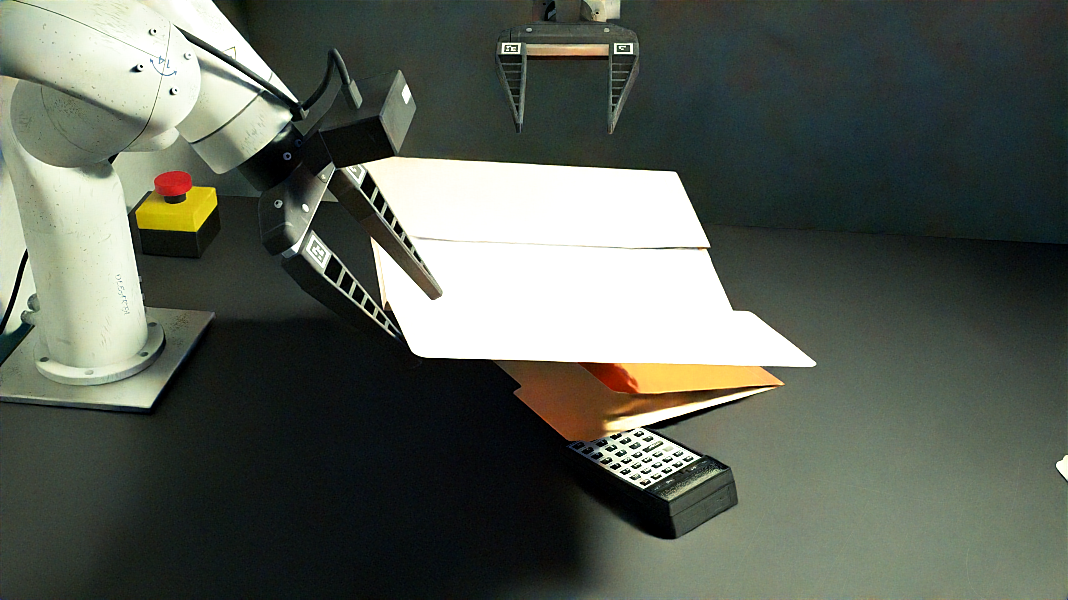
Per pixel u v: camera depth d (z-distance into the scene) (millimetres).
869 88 2089
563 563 1222
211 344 1520
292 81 2243
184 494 1311
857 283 1595
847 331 1514
